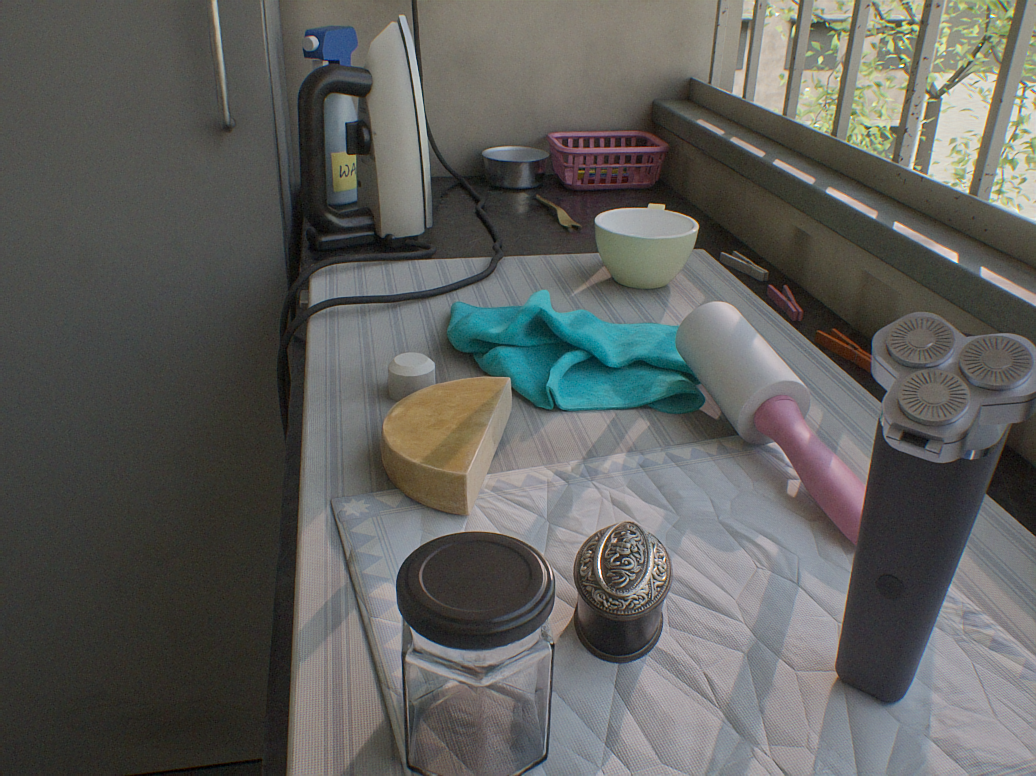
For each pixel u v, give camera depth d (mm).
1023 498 579
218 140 938
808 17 988
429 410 581
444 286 843
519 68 1244
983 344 327
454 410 580
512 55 1235
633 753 377
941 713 399
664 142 1241
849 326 827
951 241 720
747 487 559
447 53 1219
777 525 523
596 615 413
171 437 1077
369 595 462
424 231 1056
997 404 318
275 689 422
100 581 1148
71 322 995
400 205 974
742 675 417
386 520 520
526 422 629
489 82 1246
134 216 957
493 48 1227
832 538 513
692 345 636
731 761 374
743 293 863
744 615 454
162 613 1186
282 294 1023
